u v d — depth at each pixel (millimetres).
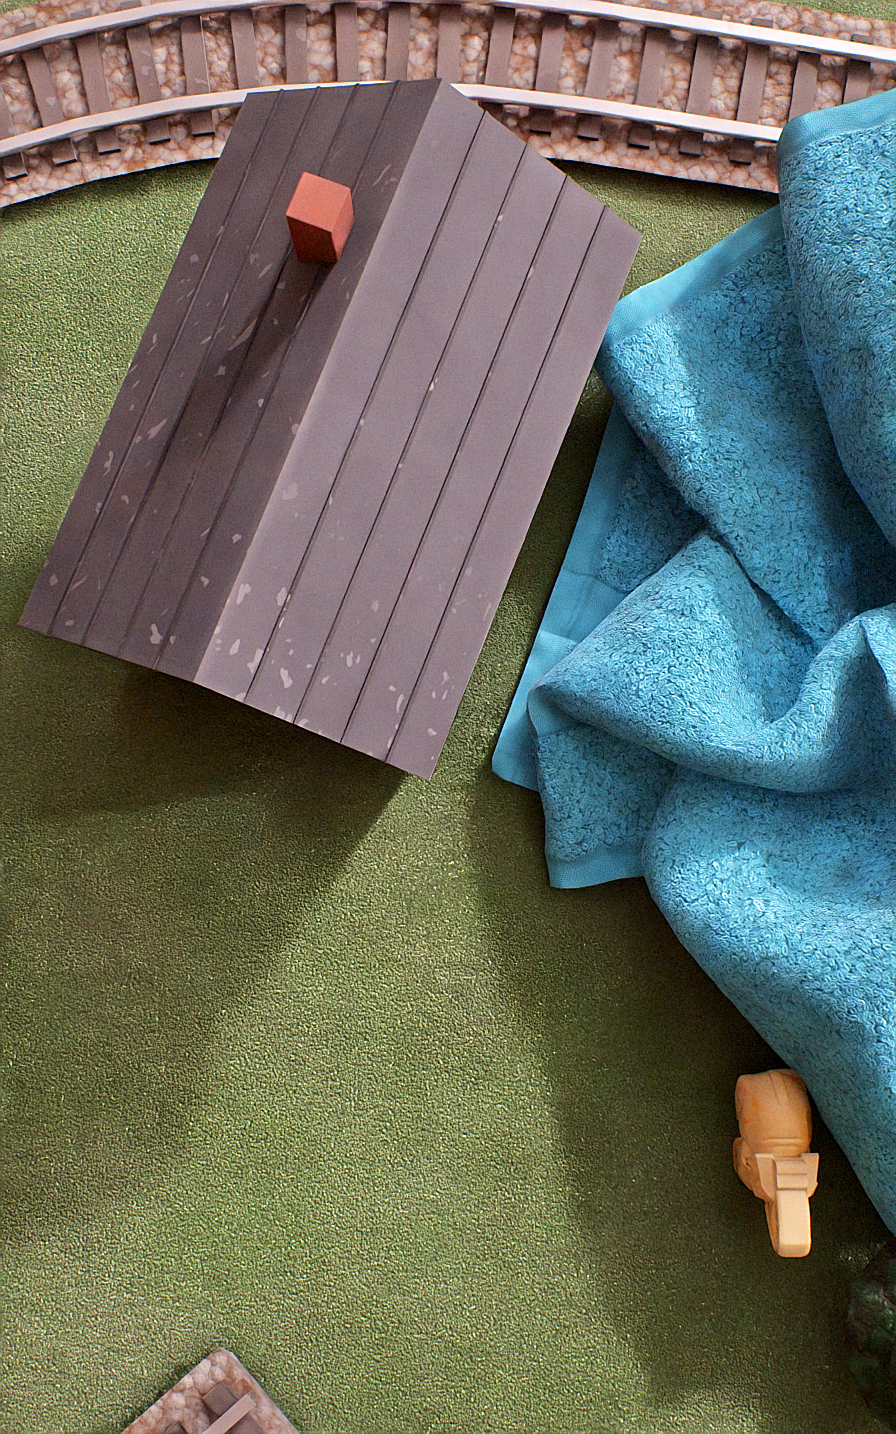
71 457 460
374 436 349
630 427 456
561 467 459
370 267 344
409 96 354
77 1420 422
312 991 437
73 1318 425
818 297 397
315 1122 432
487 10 474
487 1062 434
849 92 467
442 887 441
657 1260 426
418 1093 433
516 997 437
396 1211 429
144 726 449
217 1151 431
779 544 416
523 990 437
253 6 471
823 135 401
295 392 343
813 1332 423
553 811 431
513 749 443
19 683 451
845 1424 420
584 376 383
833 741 400
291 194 369
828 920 389
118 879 442
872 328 383
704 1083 433
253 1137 432
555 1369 423
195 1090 434
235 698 336
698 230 469
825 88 470
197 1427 415
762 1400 421
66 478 459
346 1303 425
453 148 353
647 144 465
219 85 471
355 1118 432
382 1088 433
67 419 462
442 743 370
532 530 456
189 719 449
